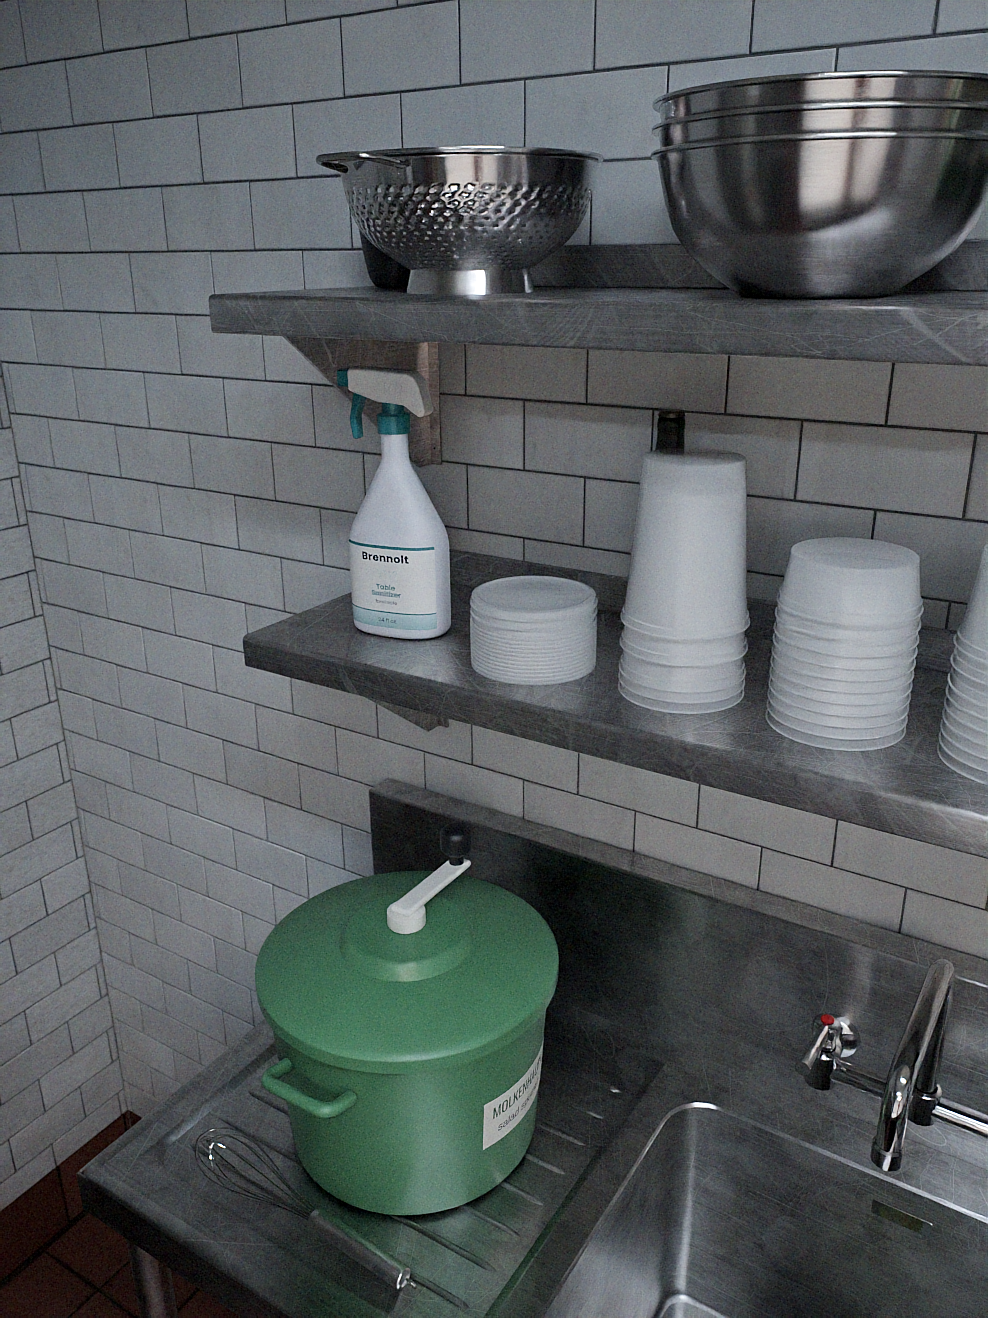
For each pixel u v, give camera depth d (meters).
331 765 1.524
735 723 0.898
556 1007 1.345
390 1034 0.979
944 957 1.079
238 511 1.466
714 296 0.845
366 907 1.122
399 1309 0.970
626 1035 1.295
